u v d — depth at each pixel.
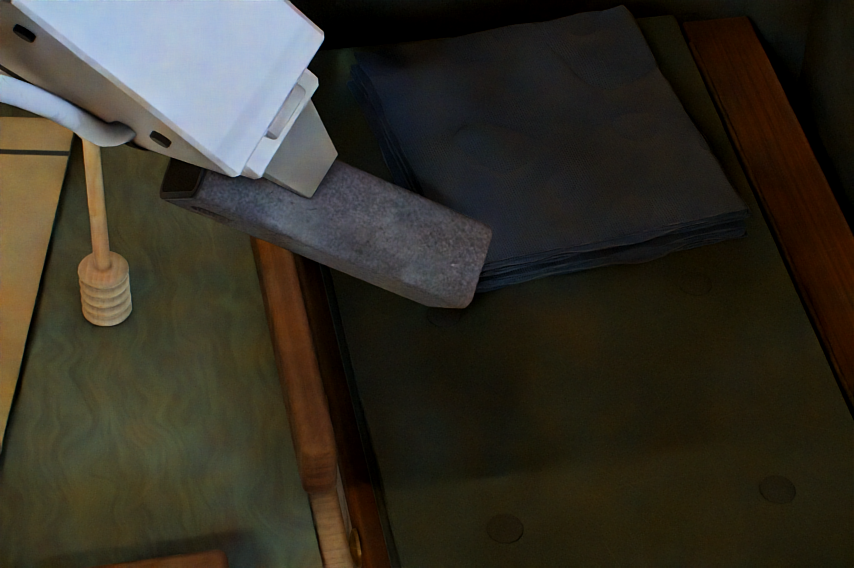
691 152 1.332
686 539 1.158
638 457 1.197
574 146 1.333
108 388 0.861
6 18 0.535
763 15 1.530
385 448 1.194
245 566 0.803
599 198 1.300
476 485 1.178
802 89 1.578
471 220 0.658
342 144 1.366
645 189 1.309
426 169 1.312
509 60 1.388
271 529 0.815
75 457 0.836
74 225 0.924
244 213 0.619
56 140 0.953
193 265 0.910
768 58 1.561
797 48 1.560
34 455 0.836
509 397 1.224
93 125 0.566
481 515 1.164
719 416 1.220
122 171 0.948
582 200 1.298
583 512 1.168
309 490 0.826
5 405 0.847
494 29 1.409
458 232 0.654
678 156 1.329
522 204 1.295
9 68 0.600
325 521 0.821
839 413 1.225
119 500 0.822
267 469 0.835
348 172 0.635
